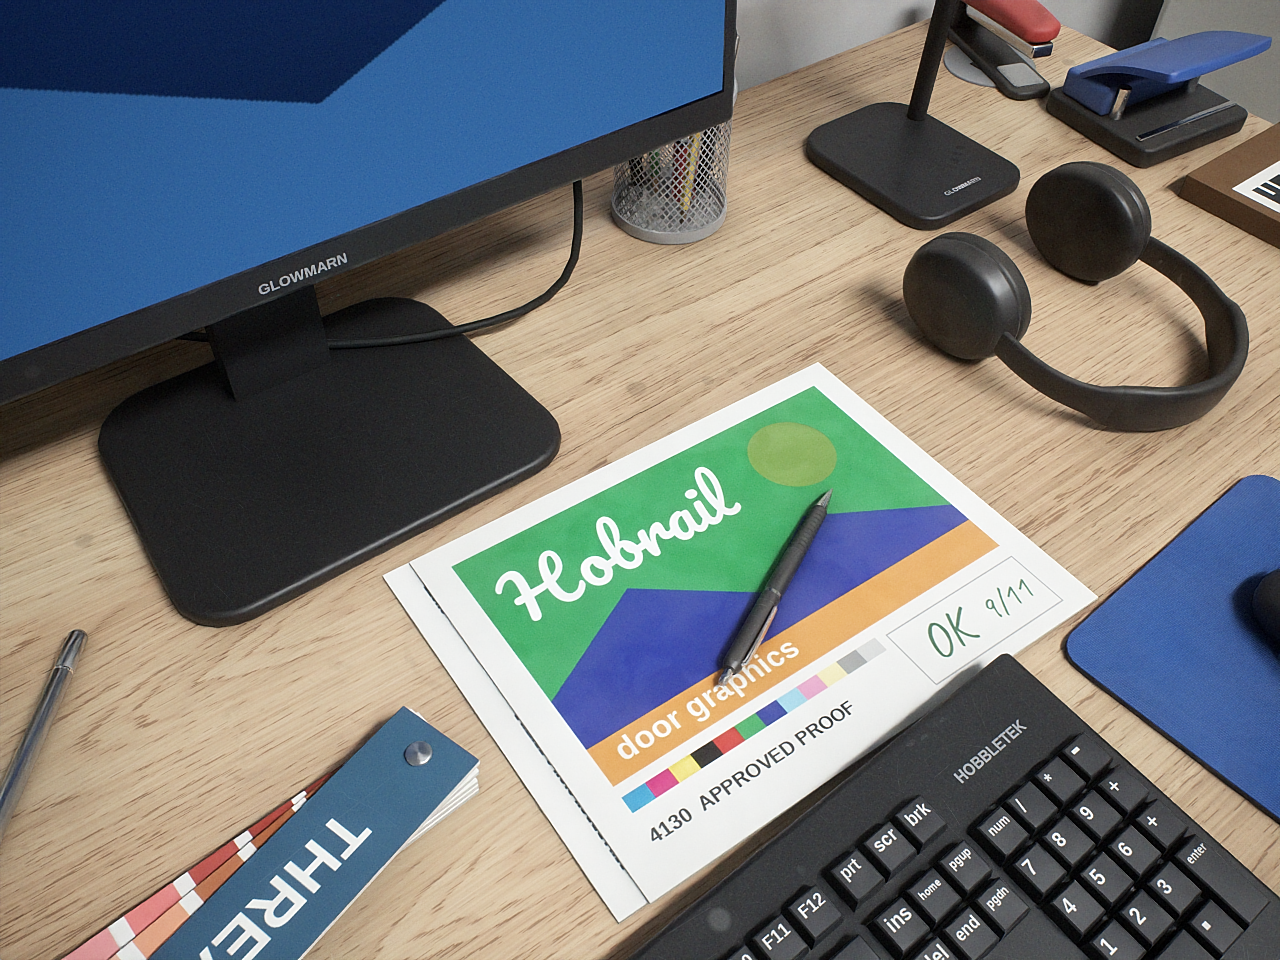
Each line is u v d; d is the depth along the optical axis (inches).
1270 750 20.83
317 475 24.58
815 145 33.78
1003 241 31.49
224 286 20.35
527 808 19.95
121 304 19.31
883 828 18.61
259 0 17.94
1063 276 30.47
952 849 18.49
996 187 32.43
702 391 27.22
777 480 25.08
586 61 22.32
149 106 17.82
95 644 22.10
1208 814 20.13
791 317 29.14
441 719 21.11
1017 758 19.90
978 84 37.21
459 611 22.56
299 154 19.75
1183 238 31.70
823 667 21.82
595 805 19.83
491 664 21.74
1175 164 34.22
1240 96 45.24
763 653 22.01
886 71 37.77
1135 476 25.58
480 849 19.43
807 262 30.71
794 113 35.89
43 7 16.22
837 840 18.75
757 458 25.53
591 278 30.08
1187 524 24.65
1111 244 28.82
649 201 32.31
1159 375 27.87
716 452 25.63
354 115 19.97
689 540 23.88
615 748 20.58
